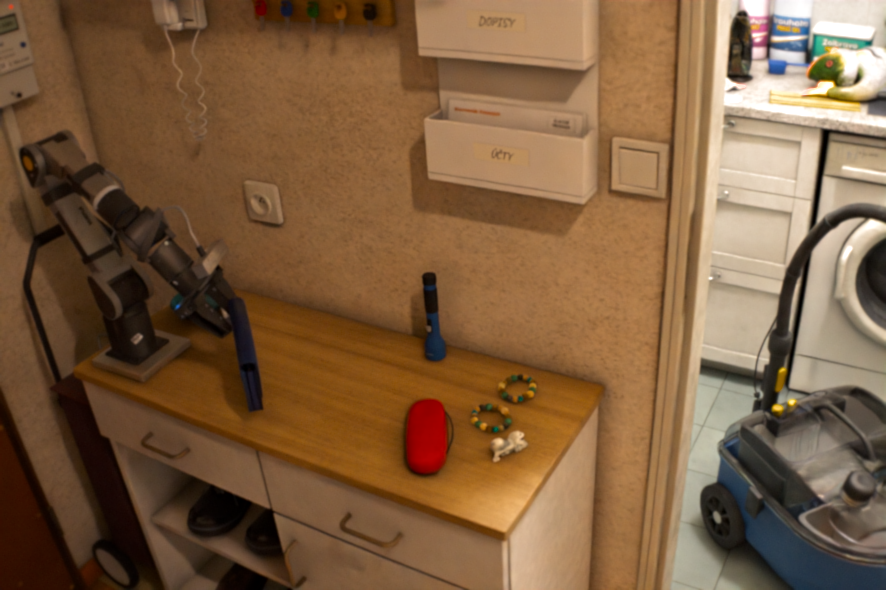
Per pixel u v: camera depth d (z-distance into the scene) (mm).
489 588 1256
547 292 1416
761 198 2301
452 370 1506
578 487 1451
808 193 2226
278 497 1426
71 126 1774
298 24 1408
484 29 1183
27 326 1778
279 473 1388
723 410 2526
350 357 1559
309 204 1592
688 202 1202
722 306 2528
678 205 1212
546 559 1382
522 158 1253
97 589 2046
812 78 2297
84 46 1704
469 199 1406
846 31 2373
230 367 1552
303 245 1652
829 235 2283
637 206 1259
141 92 1681
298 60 1444
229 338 1638
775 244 2351
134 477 1744
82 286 1890
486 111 1296
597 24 1151
